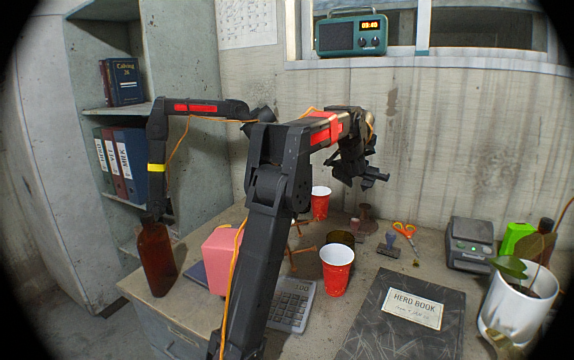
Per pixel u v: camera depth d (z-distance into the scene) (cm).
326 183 100.8
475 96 69.9
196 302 61.0
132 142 101.9
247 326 33.9
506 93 65.9
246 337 33.8
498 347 37.1
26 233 143.0
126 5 93.7
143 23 74.0
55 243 116.6
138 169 105.9
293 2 90.3
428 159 81.4
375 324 50.5
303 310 56.3
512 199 73.1
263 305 35.6
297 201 35.3
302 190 36.0
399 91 79.0
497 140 70.6
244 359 33.7
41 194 104.1
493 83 66.7
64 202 113.7
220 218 98.9
